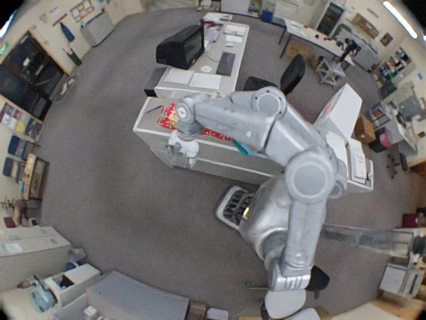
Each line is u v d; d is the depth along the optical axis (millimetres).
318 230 240
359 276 1516
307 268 279
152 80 1760
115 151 1980
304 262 272
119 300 1062
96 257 1628
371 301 1261
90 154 1969
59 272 1175
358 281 1491
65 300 719
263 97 354
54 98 2312
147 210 1816
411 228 1259
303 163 220
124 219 1780
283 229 506
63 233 1664
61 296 685
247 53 2442
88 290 937
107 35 2802
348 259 1626
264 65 2371
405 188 1876
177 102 334
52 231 1517
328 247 1699
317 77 2384
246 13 2795
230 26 1700
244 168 1186
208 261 1692
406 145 1781
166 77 1414
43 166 1760
